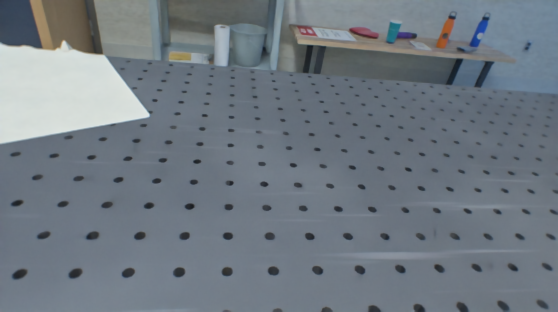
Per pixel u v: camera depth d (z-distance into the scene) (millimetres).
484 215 248
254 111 338
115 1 2524
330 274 187
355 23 2858
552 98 495
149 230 195
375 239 213
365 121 352
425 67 3185
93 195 213
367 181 264
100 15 2564
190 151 266
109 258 176
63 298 156
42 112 284
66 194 210
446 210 247
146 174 236
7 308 149
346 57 3022
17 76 332
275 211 222
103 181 225
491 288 193
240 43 2391
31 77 334
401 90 442
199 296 165
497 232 234
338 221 222
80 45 2239
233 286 172
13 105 287
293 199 235
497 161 317
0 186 208
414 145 323
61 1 1874
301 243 202
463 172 296
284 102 365
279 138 301
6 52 373
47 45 1659
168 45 2636
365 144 312
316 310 167
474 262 208
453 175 287
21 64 356
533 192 283
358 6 2781
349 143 310
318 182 255
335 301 173
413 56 3104
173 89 356
